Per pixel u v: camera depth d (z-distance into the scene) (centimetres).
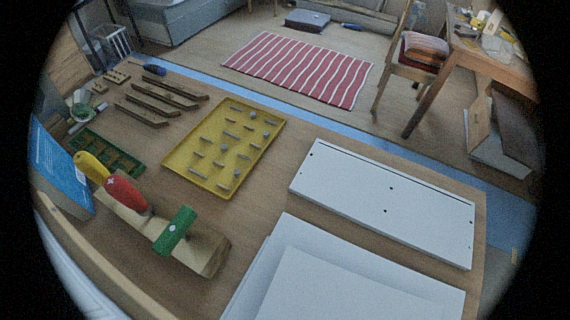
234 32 250.4
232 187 49.4
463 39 104.4
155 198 40.0
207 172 51.4
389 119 174.0
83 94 58.0
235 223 45.0
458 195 50.0
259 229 44.4
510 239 118.1
